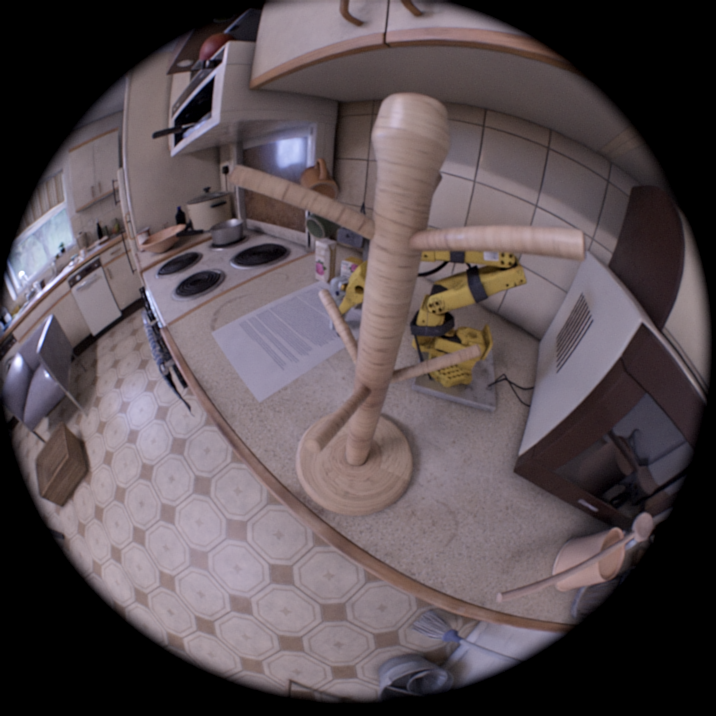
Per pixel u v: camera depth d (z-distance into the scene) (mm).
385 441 291
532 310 482
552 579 87
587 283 260
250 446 286
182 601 393
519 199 368
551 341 379
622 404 115
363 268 339
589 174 209
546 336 431
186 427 1147
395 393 369
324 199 85
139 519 649
